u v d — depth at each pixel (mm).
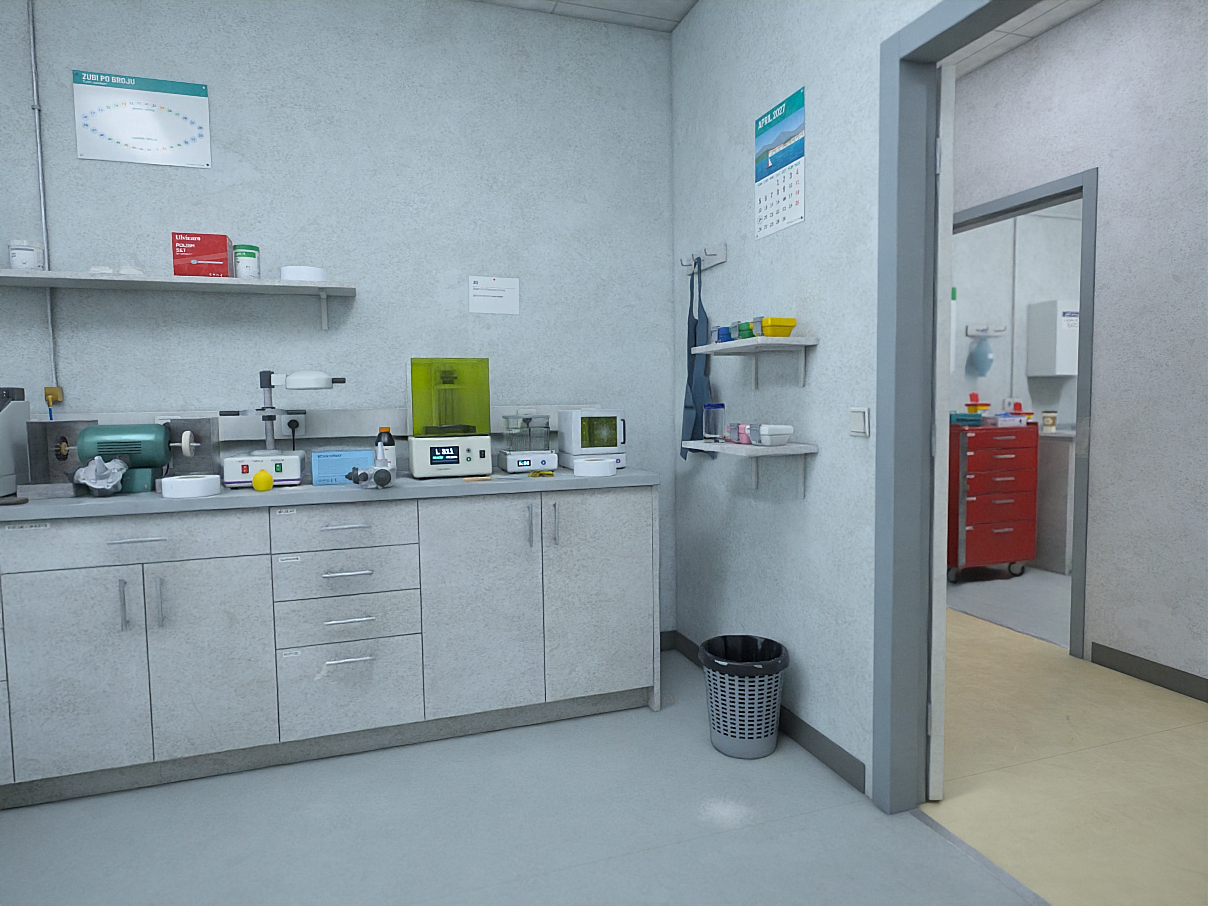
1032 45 3309
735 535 2812
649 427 3281
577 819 2019
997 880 1740
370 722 2375
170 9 2591
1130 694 2798
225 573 2210
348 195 2817
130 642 2139
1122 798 2083
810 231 2282
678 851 1870
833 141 2158
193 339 2675
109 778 2195
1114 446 3016
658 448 3301
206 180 2658
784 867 1800
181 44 2608
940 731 2060
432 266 2934
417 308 2925
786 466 2458
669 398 3304
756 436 2276
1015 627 3622
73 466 2413
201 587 2191
